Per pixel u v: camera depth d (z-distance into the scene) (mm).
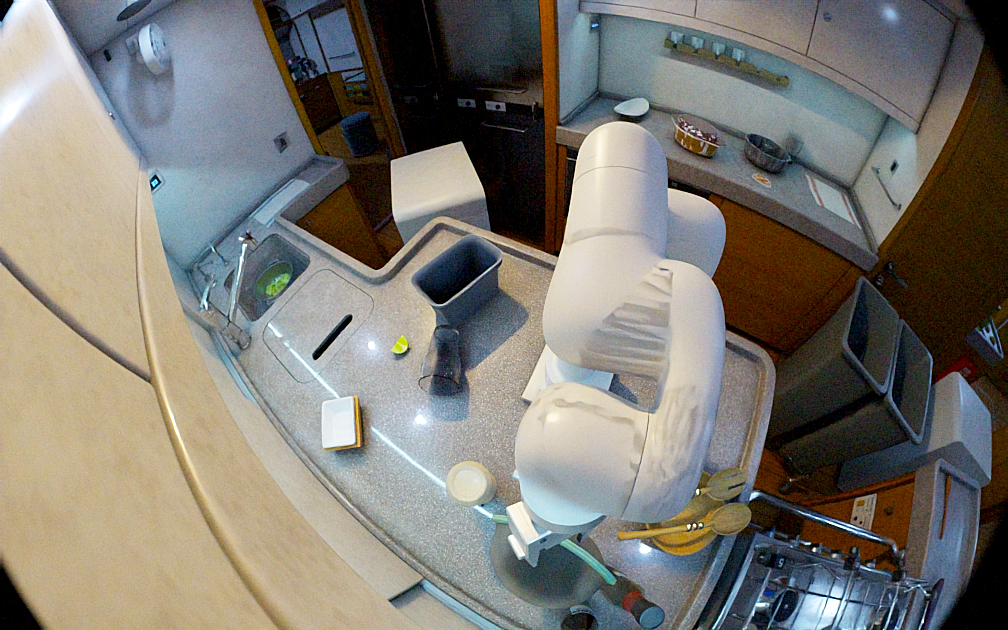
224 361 798
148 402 61
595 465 151
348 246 1690
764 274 1224
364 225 1730
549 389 198
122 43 432
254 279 1202
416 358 771
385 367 764
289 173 1478
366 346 806
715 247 271
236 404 562
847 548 438
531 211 1933
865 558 330
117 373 53
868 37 369
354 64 3043
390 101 1824
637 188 196
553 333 203
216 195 1162
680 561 420
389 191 2535
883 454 662
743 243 1205
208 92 898
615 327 176
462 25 1184
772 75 913
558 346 203
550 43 1063
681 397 148
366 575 339
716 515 420
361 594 66
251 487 79
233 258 1147
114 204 140
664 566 422
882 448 504
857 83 531
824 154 1012
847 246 808
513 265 913
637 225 190
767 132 1185
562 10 983
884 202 689
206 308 687
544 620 396
